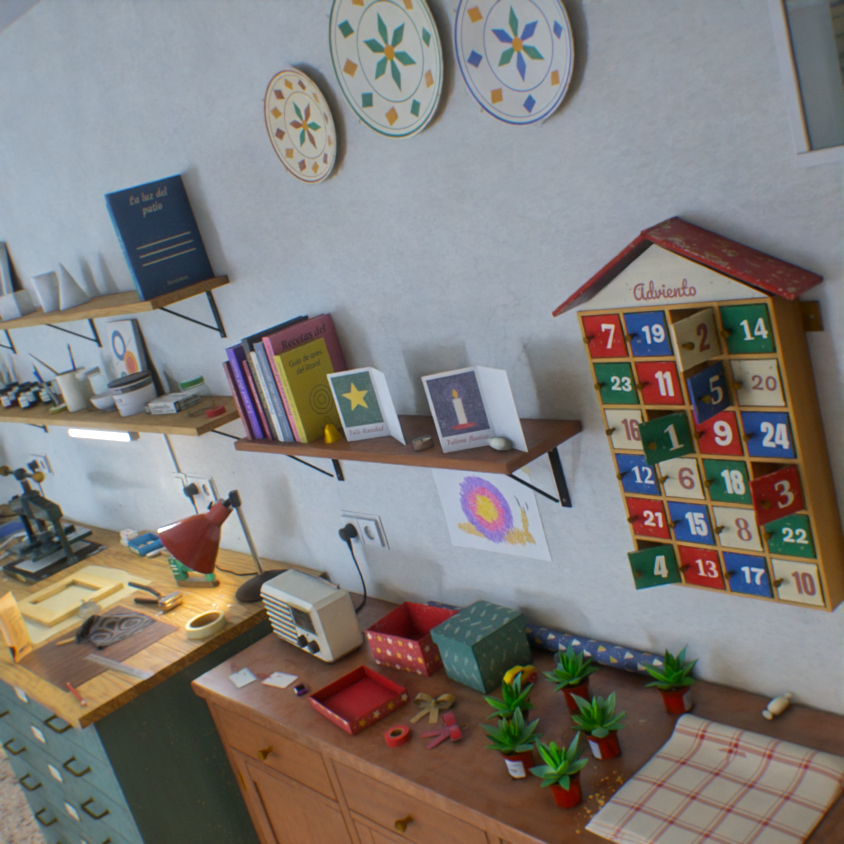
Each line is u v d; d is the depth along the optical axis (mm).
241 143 2306
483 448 1864
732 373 1508
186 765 2543
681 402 1594
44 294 3086
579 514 1968
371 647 2276
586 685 1892
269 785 2403
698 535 1674
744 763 1621
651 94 1507
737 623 1782
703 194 1508
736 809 1533
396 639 2196
